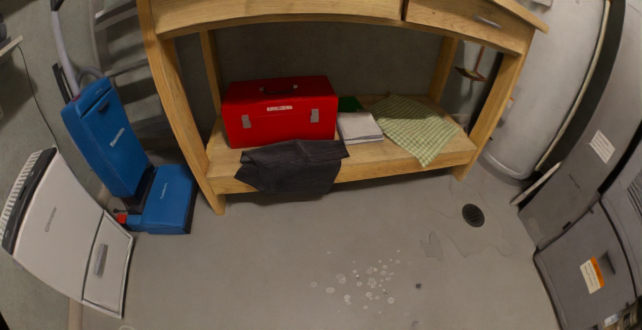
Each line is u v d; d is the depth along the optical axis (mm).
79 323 272
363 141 845
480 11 436
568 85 586
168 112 489
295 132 803
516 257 696
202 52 838
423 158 820
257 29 834
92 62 635
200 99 995
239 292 622
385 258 752
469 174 1095
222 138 840
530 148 891
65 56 290
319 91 771
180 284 598
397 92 1206
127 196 621
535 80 724
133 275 565
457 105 1358
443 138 908
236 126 731
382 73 1105
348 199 953
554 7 456
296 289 654
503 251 731
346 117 910
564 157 926
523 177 1027
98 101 444
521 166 979
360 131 852
